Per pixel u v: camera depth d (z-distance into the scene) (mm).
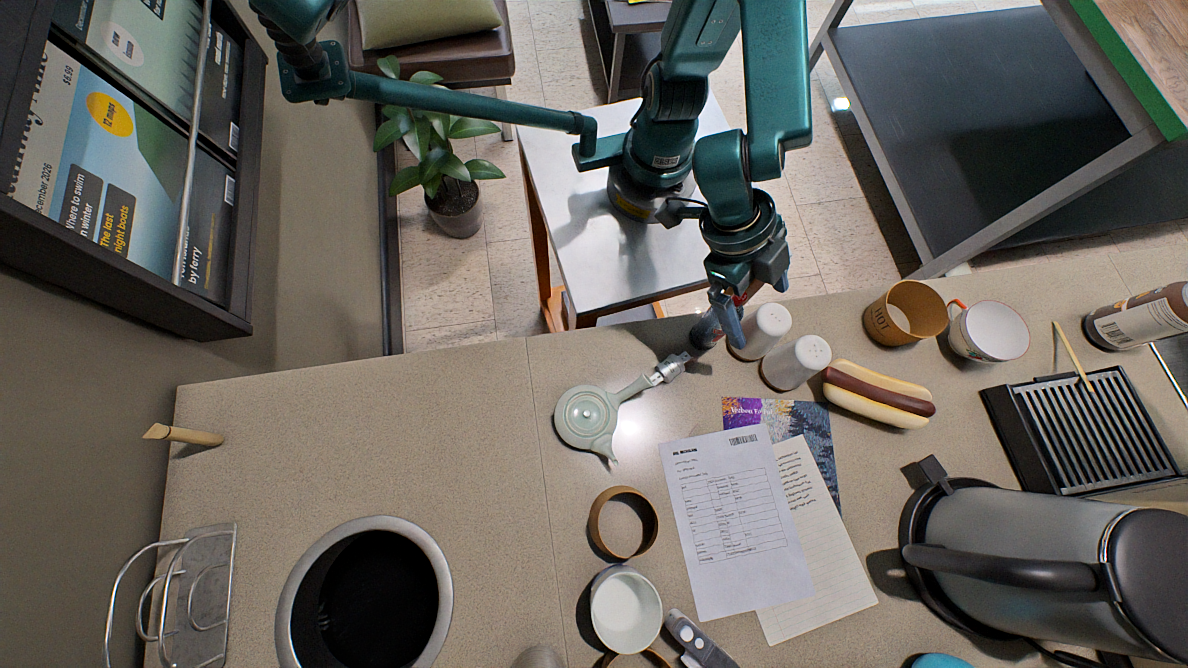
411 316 1626
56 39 512
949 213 1599
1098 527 419
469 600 551
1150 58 989
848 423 644
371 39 1350
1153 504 495
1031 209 1235
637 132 667
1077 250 1856
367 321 1338
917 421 602
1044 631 465
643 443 620
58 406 473
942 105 1755
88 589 477
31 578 430
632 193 747
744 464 616
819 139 1973
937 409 657
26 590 425
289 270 950
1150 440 613
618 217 784
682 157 682
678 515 593
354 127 1468
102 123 521
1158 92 962
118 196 521
